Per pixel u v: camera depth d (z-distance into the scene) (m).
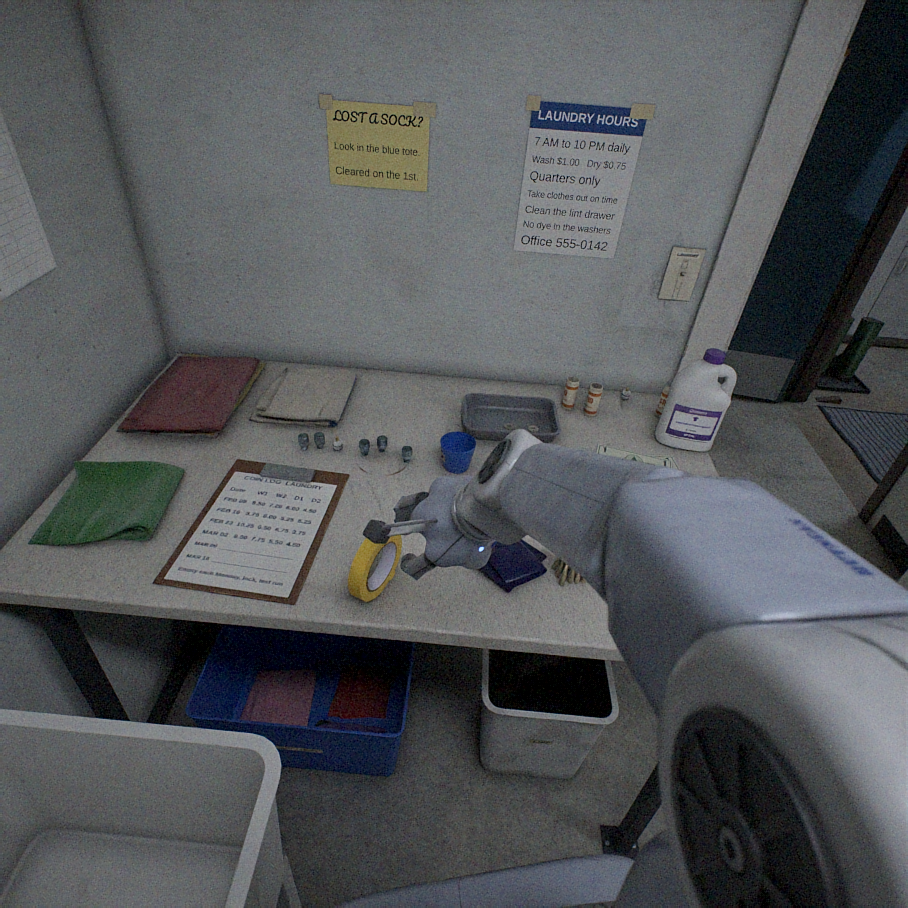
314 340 1.445
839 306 2.899
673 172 1.162
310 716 1.689
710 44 1.034
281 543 0.995
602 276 1.299
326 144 1.174
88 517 1.003
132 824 0.933
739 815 0.132
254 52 1.087
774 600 0.166
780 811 0.121
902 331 3.771
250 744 0.774
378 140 1.162
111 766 0.825
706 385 1.190
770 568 0.181
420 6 1.029
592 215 1.220
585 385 1.471
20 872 0.914
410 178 1.201
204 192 1.247
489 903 0.475
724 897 0.142
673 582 0.189
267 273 1.348
